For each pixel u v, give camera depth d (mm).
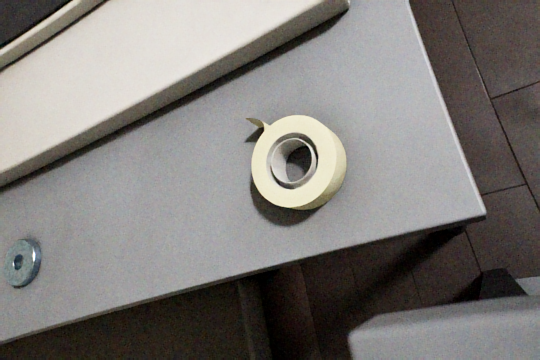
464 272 896
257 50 262
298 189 221
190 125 294
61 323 328
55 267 341
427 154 209
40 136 343
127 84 301
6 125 369
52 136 335
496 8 953
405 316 126
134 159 317
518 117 895
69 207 345
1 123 373
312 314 1048
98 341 672
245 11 256
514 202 873
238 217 260
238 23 257
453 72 973
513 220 869
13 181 390
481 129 924
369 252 1001
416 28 223
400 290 953
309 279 1067
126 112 304
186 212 282
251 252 251
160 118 310
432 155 208
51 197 359
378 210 217
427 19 1024
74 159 352
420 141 212
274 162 235
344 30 244
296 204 220
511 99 907
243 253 254
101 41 323
